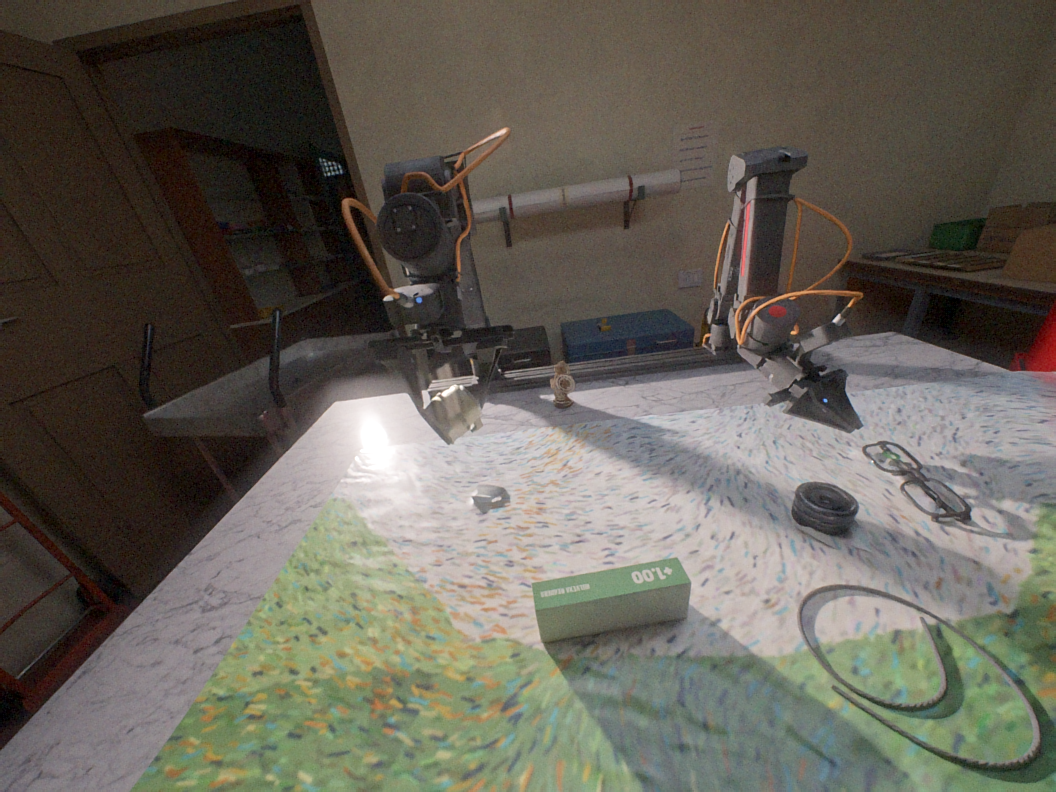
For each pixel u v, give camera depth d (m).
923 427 0.577
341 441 0.802
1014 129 1.673
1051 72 1.530
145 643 0.433
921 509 0.435
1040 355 0.908
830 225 1.859
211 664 0.400
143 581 1.620
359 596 0.450
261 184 2.896
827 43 1.530
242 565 0.522
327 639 0.406
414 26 1.494
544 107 1.624
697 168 1.735
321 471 0.708
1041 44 1.533
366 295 5.624
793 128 1.668
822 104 1.627
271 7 1.459
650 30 1.508
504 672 0.353
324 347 2.176
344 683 0.364
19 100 1.338
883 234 1.881
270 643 0.411
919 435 0.562
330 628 0.418
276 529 0.579
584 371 0.879
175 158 2.048
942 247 1.785
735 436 0.624
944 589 0.361
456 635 0.391
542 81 1.582
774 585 0.390
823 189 1.784
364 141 1.674
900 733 0.271
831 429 0.605
